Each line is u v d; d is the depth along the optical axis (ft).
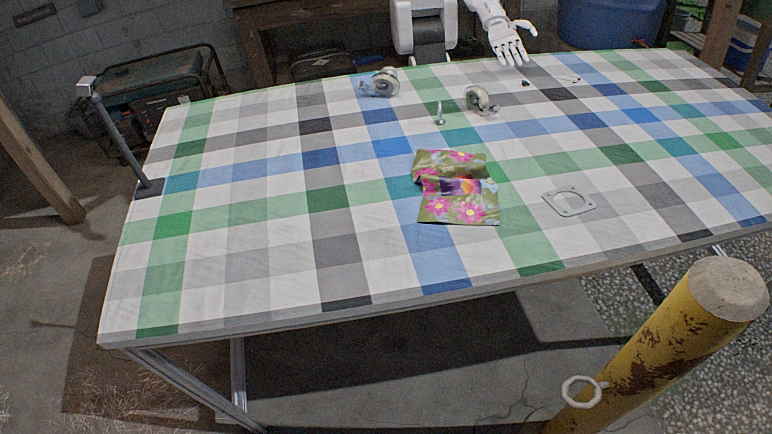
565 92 3.569
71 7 6.884
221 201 2.848
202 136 3.472
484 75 3.862
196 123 3.643
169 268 2.452
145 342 2.150
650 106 3.361
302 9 6.759
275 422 4.188
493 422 4.043
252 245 2.539
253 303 2.238
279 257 2.457
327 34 8.766
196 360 4.763
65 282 5.747
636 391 2.176
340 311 2.189
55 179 6.053
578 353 4.500
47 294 5.593
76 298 5.516
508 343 4.679
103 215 6.779
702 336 1.584
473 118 3.338
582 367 4.375
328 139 3.267
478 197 2.614
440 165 2.818
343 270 2.358
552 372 4.374
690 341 1.647
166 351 4.862
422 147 3.104
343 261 2.403
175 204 2.868
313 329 4.996
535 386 4.280
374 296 2.222
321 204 2.749
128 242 2.636
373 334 4.898
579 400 2.865
